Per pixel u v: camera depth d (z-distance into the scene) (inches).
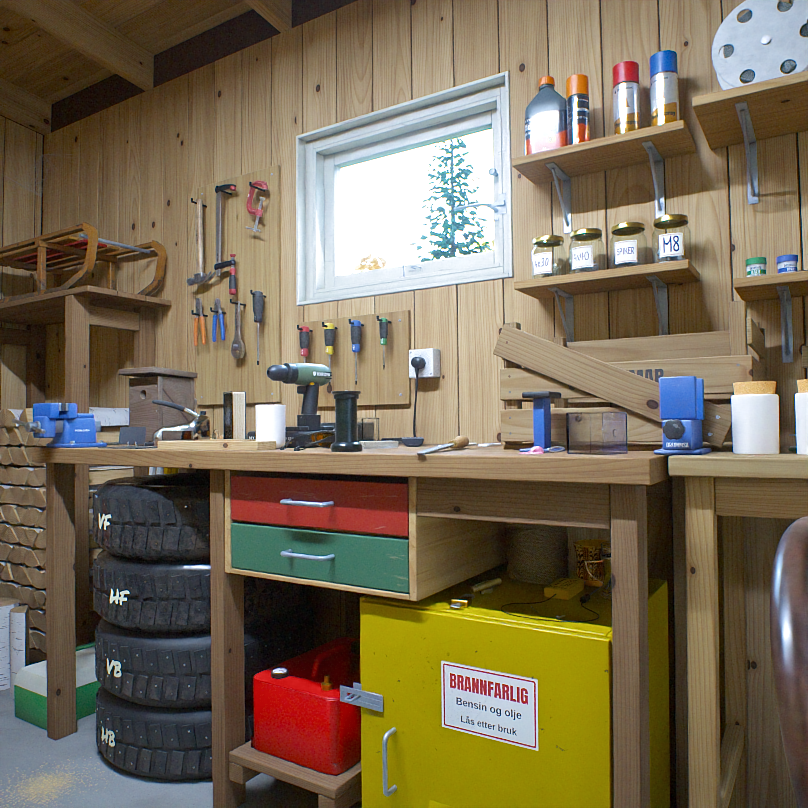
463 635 51.35
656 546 66.23
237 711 64.85
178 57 106.41
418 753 53.23
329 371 71.62
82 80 117.98
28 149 123.97
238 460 61.42
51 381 123.01
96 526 73.28
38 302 100.67
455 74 79.33
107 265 111.32
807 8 53.89
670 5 66.43
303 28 92.17
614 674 44.25
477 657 50.69
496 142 80.11
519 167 68.46
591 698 46.04
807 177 59.87
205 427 81.20
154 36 105.26
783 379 60.63
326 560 56.25
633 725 43.52
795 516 41.62
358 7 87.19
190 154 103.97
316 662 64.77
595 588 59.41
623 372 52.38
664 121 62.19
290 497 59.83
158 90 108.53
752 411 44.92
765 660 60.87
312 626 80.68
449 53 79.82
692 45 65.28
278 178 93.26
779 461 40.80
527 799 48.32
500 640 49.73
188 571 69.19
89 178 118.11
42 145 126.32
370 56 85.99
